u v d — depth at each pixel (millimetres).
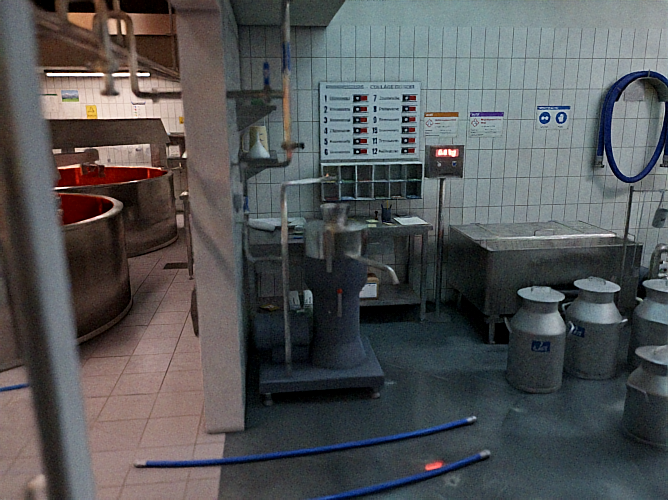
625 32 4664
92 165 7714
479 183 4832
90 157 7555
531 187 4900
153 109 9420
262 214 4664
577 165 4902
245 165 2827
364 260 3170
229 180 2714
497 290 3994
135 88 2670
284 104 2769
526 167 4849
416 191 4766
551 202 4958
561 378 3502
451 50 4524
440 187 4411
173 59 4822
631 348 3719
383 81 4518
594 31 4630
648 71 4623
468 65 4571
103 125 7384
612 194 5012
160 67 3767
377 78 4506
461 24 4484
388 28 4422
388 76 4513
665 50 4745
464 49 4535
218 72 2585
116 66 2212
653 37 4704
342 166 4637
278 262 3834
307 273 3372
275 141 4529
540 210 4964
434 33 4475
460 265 4515
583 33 4623
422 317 4562
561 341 3385
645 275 4619
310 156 4594
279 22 4165
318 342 3484
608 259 4043
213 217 2748
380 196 4684
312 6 3548
